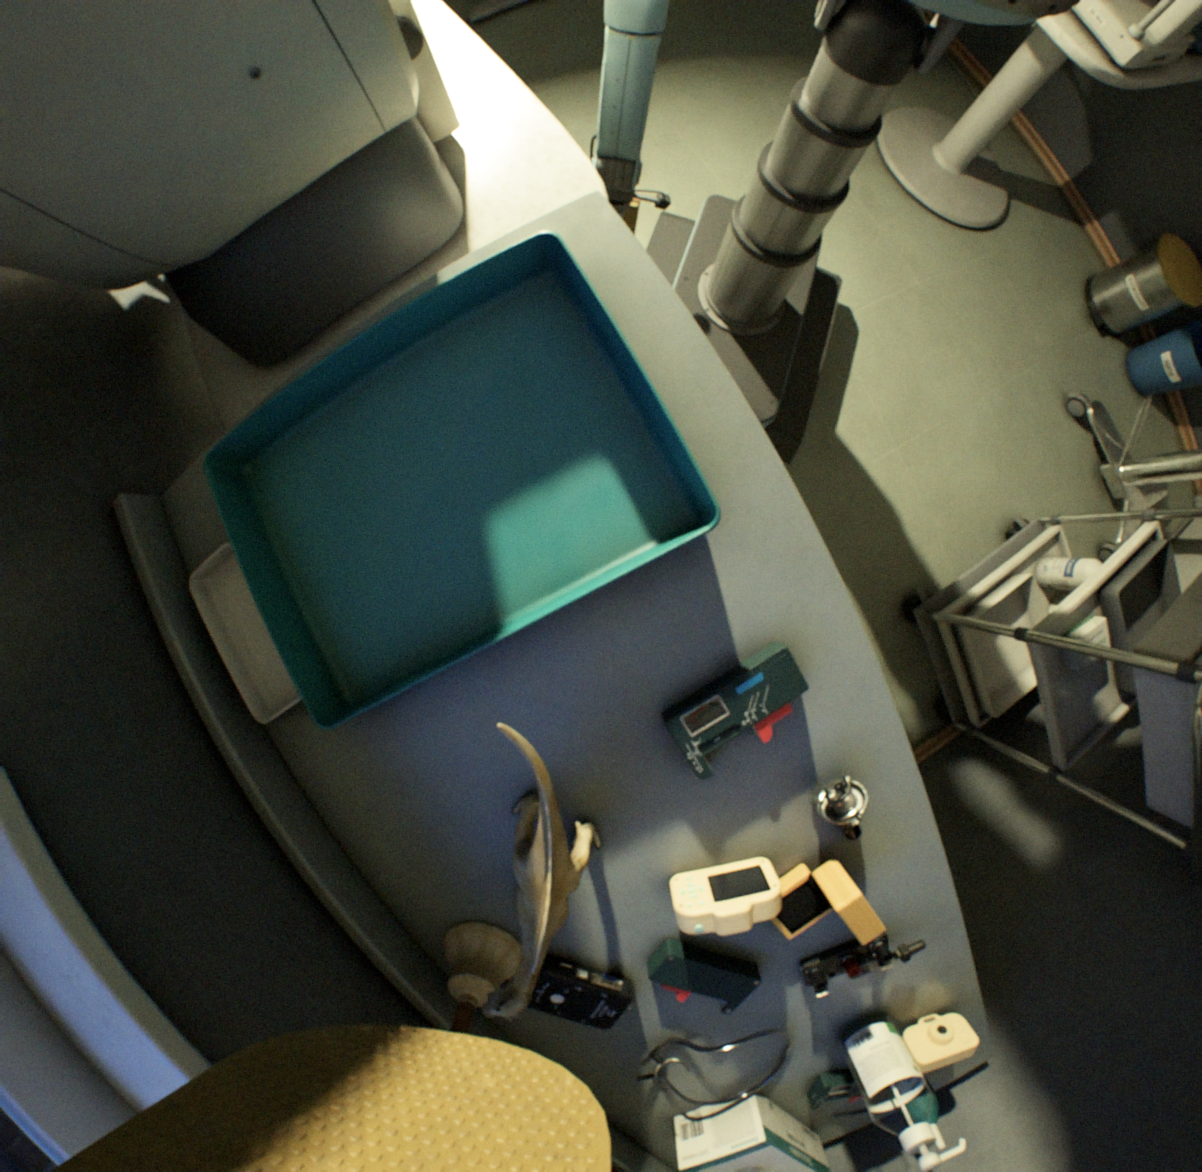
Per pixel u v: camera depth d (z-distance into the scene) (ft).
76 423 0.963
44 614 0.724
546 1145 0.201
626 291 1.090
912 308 3.655
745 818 1.192
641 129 1.769
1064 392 3.628
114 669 0.871
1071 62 2.224
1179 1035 0.828
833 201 1.675
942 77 3.294
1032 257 3.497
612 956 1.246
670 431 0.985
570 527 1.135
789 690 1.086
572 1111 0.239
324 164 0.833
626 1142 1.306
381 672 1.182
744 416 1.108
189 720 1.037
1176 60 1.079
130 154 0.462
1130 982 1.163
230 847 0.951
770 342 3.006
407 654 1.176
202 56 0.393
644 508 1.126
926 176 3.381
